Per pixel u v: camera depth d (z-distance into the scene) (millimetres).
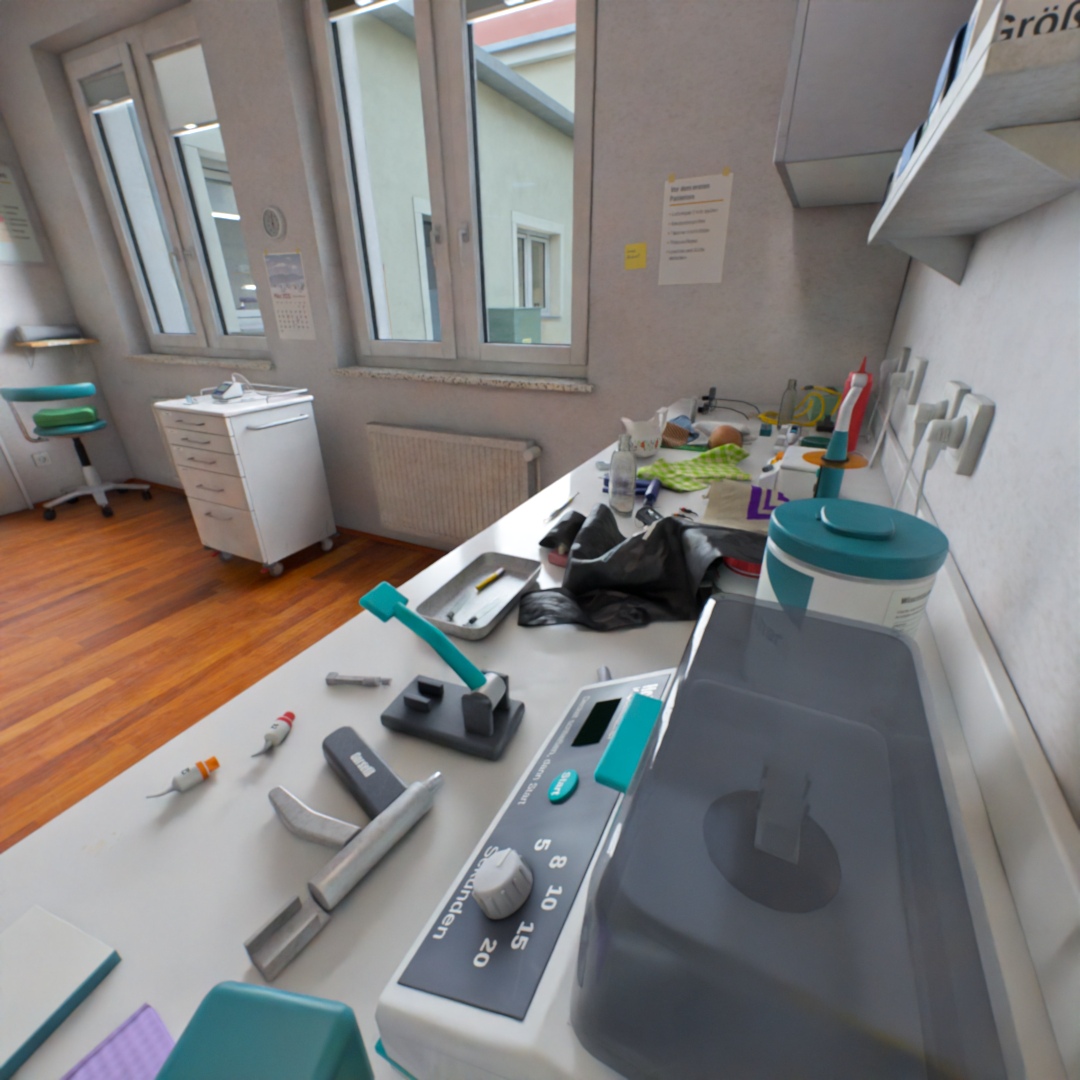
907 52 864
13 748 1584
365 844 322
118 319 3264
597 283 1870
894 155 950
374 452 2570
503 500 2322
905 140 905
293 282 2505
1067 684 326
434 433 2345
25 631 2153
